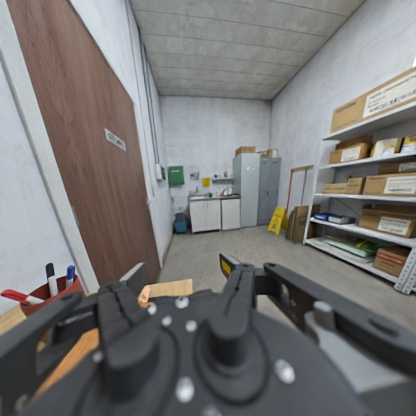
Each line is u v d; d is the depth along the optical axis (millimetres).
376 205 1186
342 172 1531
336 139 1440
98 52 615
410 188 883
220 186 2840
